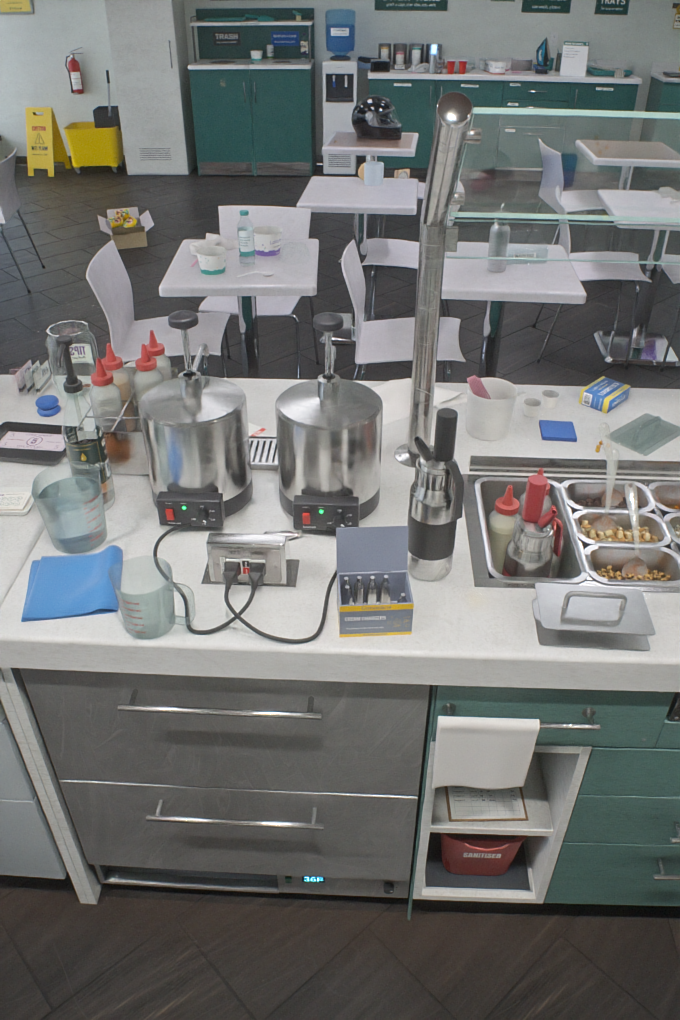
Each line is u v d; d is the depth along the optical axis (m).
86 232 6.018
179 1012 1.600
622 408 1.877
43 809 1.607
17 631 1.270
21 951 1.697
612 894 1.656
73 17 7.174
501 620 1.291
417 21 7.075
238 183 7.234
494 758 1.338
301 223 3.659
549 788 1.600
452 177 1.221
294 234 3.685
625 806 1.470
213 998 1.624
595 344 4.306
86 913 1.770
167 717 1.381
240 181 7.296
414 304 4.773
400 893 1.736
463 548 1.444
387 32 7.140
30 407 1.885
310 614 1.303
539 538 1.346
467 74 6.811
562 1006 1.607
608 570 1.449
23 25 7.226
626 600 1.238
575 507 1.539
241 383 1.982
